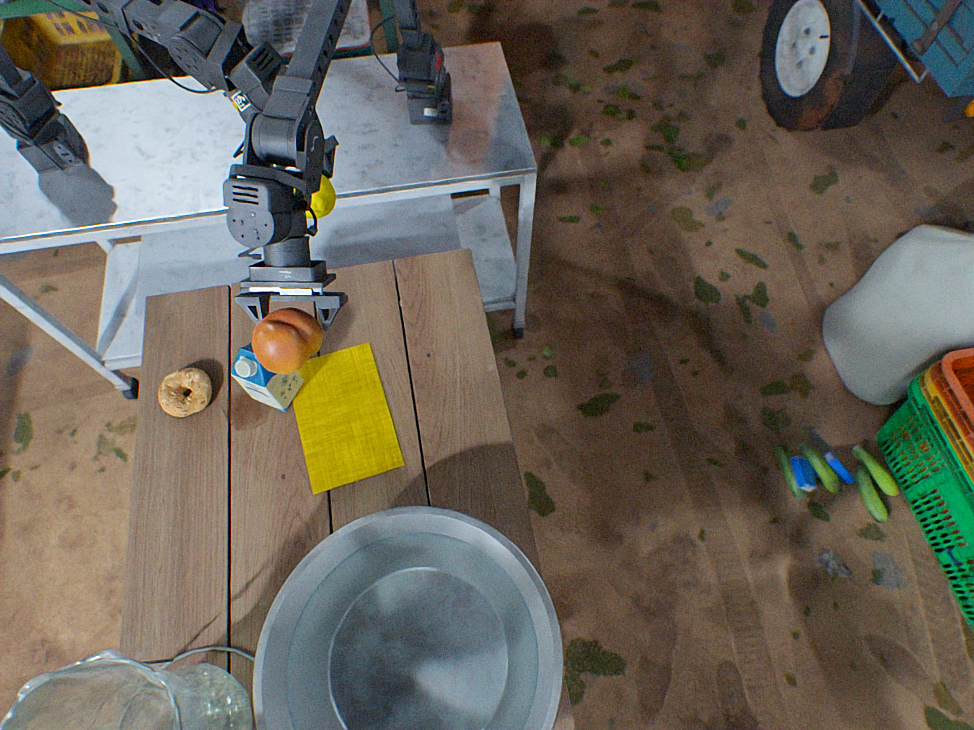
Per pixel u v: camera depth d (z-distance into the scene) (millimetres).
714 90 2505
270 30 1988
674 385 1895
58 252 2109
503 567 853
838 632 1578
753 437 1819
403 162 1317
